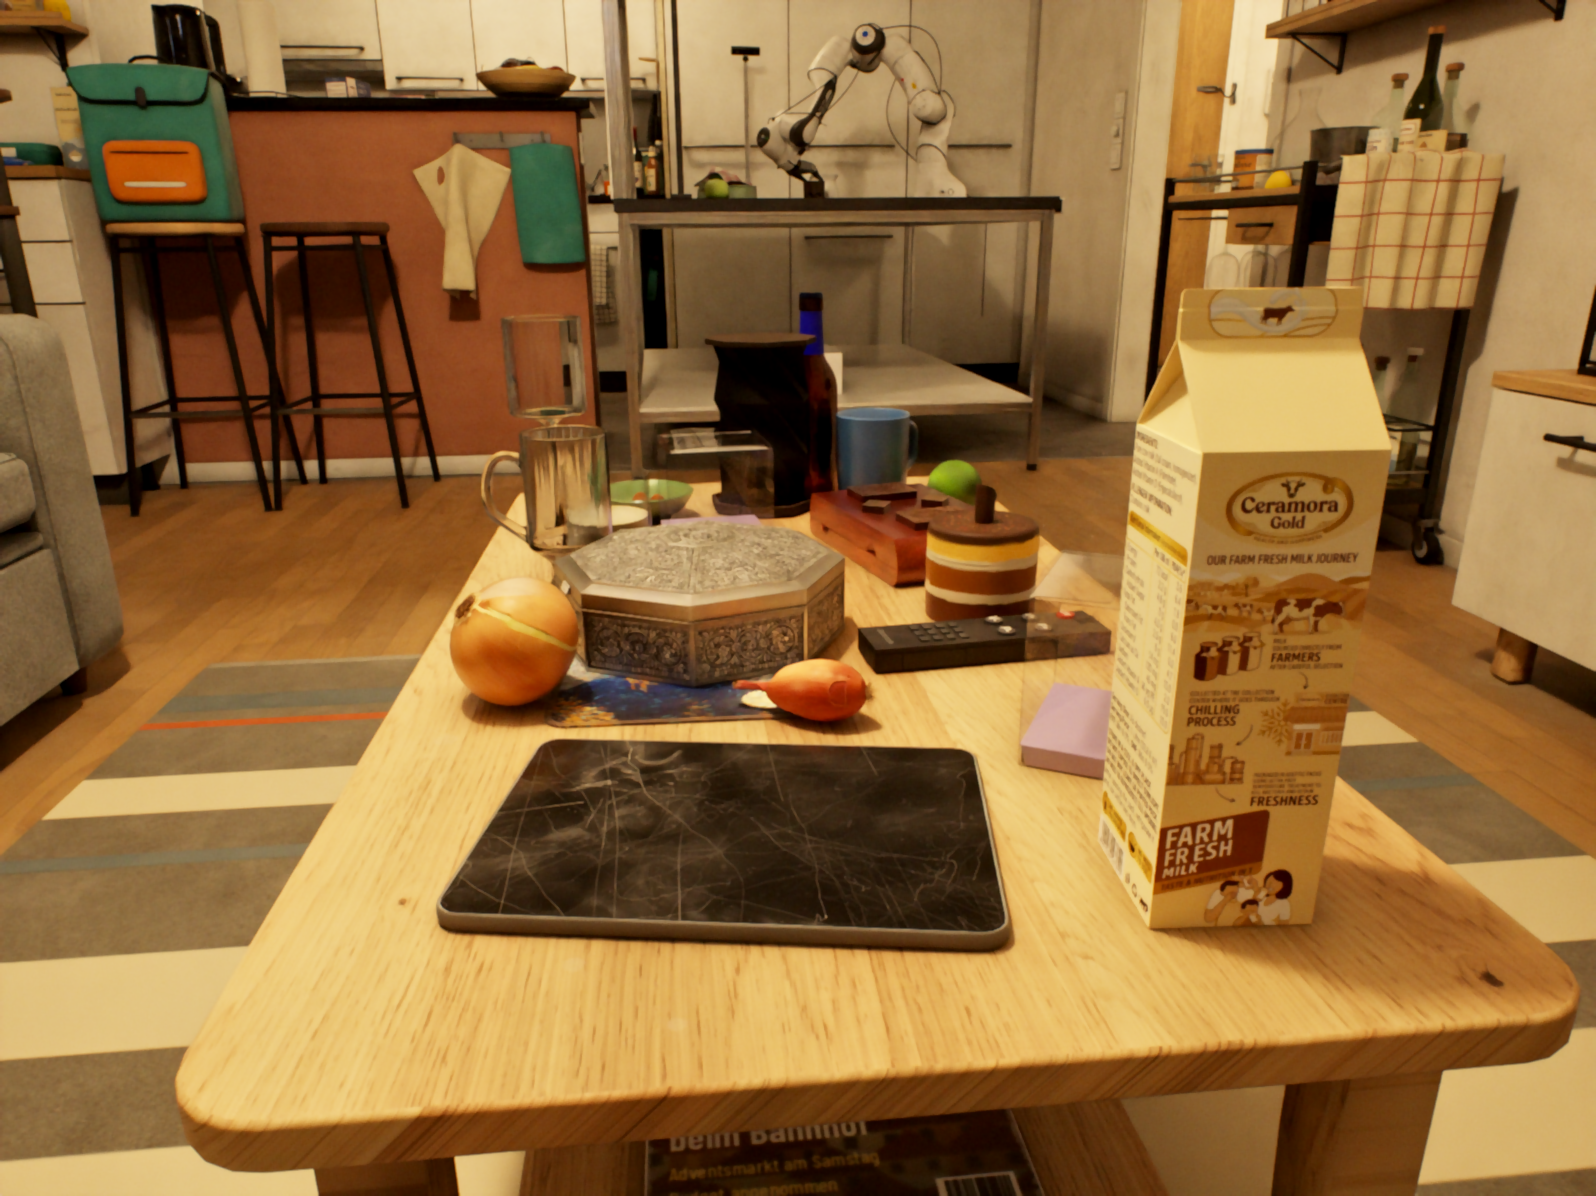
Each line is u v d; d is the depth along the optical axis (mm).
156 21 3074
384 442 3397
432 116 3122
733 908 470
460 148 3116
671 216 3073
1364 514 411
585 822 540
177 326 3230
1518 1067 959
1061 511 2921
